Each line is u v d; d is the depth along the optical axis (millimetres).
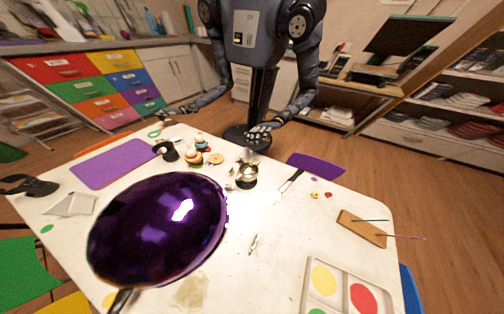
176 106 2009
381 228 445
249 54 547
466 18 970
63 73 964
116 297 251
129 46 1204
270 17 431
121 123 1475
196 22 1866
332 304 314
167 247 240
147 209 269
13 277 371
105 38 1080
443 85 1096
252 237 405
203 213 291
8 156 1129
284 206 479
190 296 313
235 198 490
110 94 1271
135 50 1242
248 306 307
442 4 970
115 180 508
